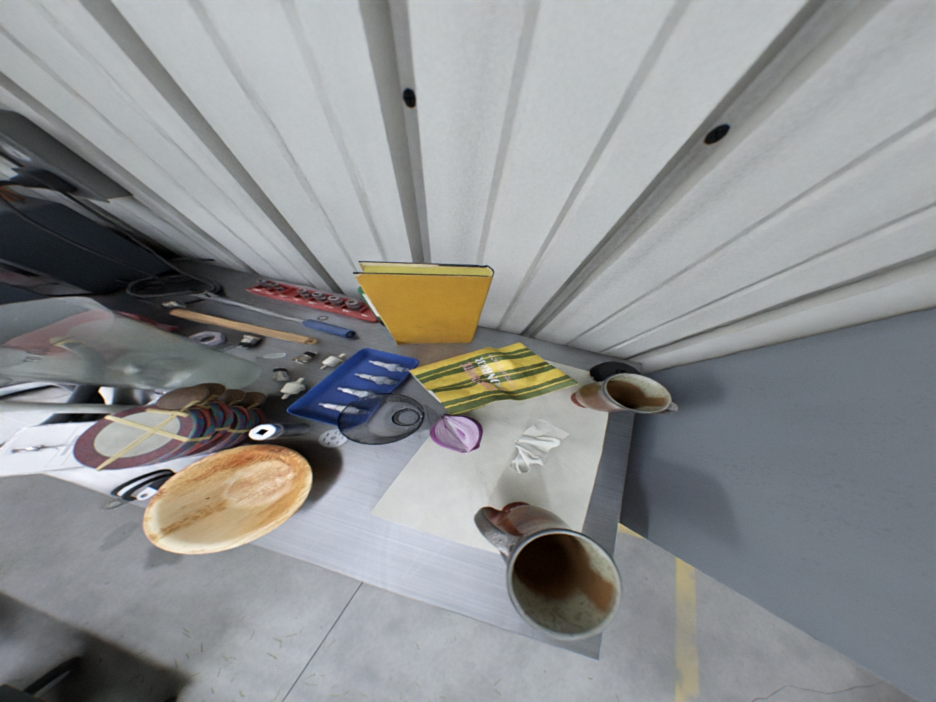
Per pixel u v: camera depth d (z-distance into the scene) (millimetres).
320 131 194
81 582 689
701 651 711
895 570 142
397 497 268
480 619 214
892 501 158
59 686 577
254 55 158
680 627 740
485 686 634
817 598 159
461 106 155
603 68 125
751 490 224
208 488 249
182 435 217
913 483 156
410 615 705
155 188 321
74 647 615
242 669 617
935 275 179
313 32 140
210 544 206
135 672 599
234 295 466
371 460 292
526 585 174
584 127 150
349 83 159
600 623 149
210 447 250
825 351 244
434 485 279
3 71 215
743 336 303
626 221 212
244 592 705
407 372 380
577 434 339
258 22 142
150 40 164
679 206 179
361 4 126
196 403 233
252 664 623
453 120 164
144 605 671
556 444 309
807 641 746
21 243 339
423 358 405
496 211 223
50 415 292
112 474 259
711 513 239
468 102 153
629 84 128
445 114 162
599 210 197
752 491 223
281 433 257
